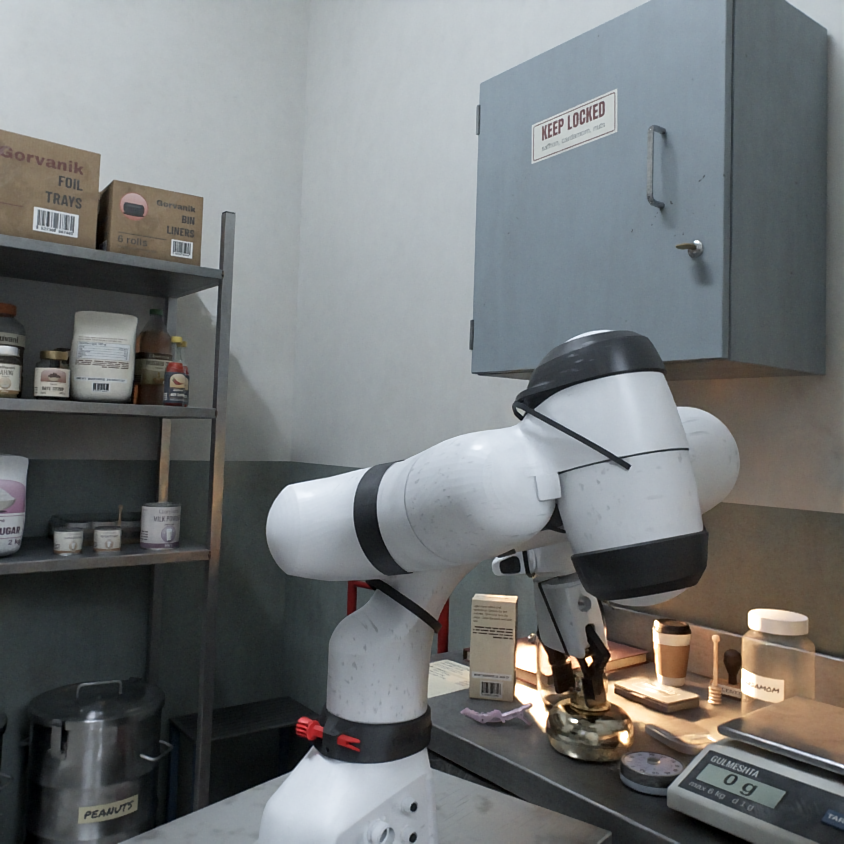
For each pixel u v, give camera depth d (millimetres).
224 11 2715
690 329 1219
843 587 1323
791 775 898
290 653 2746
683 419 692
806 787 876
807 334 1324
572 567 1079
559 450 625
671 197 1260
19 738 2282
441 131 2254
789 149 1303
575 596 1076
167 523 2135
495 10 2102
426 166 2299
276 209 2817
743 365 1248
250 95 2767
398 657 834
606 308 1349
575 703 1111
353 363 2542
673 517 593
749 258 1222
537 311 1476
